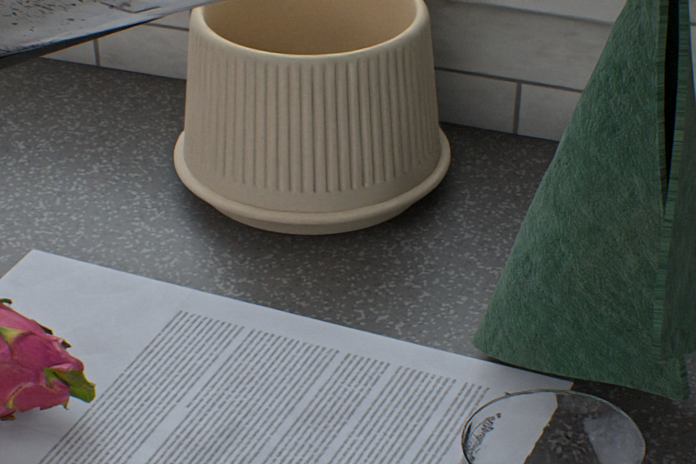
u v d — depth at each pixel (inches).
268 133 39.37
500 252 40.98
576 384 36.89
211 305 39.22
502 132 45.53
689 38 28.56
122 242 41.30
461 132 45.52
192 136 41.36
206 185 41.45
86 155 44.57
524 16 42.70
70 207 42.56
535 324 33.71
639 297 31.22
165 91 47.32
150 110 46.47
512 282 34.18
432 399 36.48
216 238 41.45
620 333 32.05
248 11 42.32
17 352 34.16
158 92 47.28
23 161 44.33
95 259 40.72
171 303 39.27
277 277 40.14
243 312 39.00
